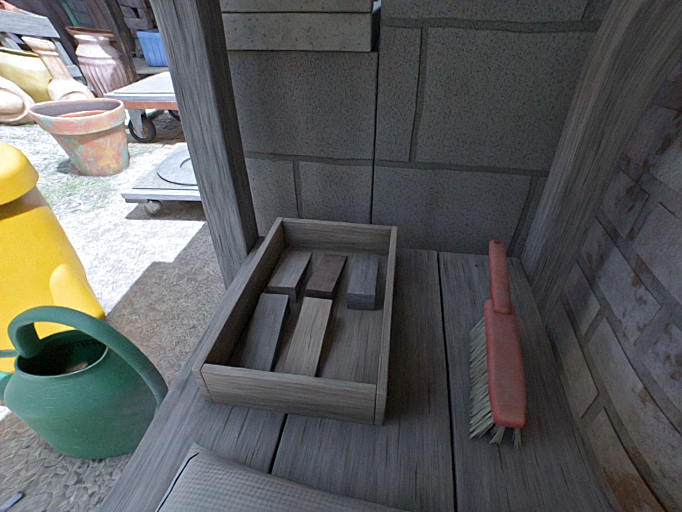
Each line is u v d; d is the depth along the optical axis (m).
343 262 0.589
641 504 0.481
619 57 0.393
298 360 0.438
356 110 0.591
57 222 0.816
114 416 0.592
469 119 0.576
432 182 0.647
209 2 0.435
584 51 0.499
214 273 1.058
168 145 1.824
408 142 0.611
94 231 1.226
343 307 0.520
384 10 0.503
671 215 0.450
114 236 1.203
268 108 0.608
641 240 0.495
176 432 0.384
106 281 1.026
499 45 0.509
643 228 0.493
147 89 1.710
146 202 1.208
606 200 0.589
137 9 3.611
